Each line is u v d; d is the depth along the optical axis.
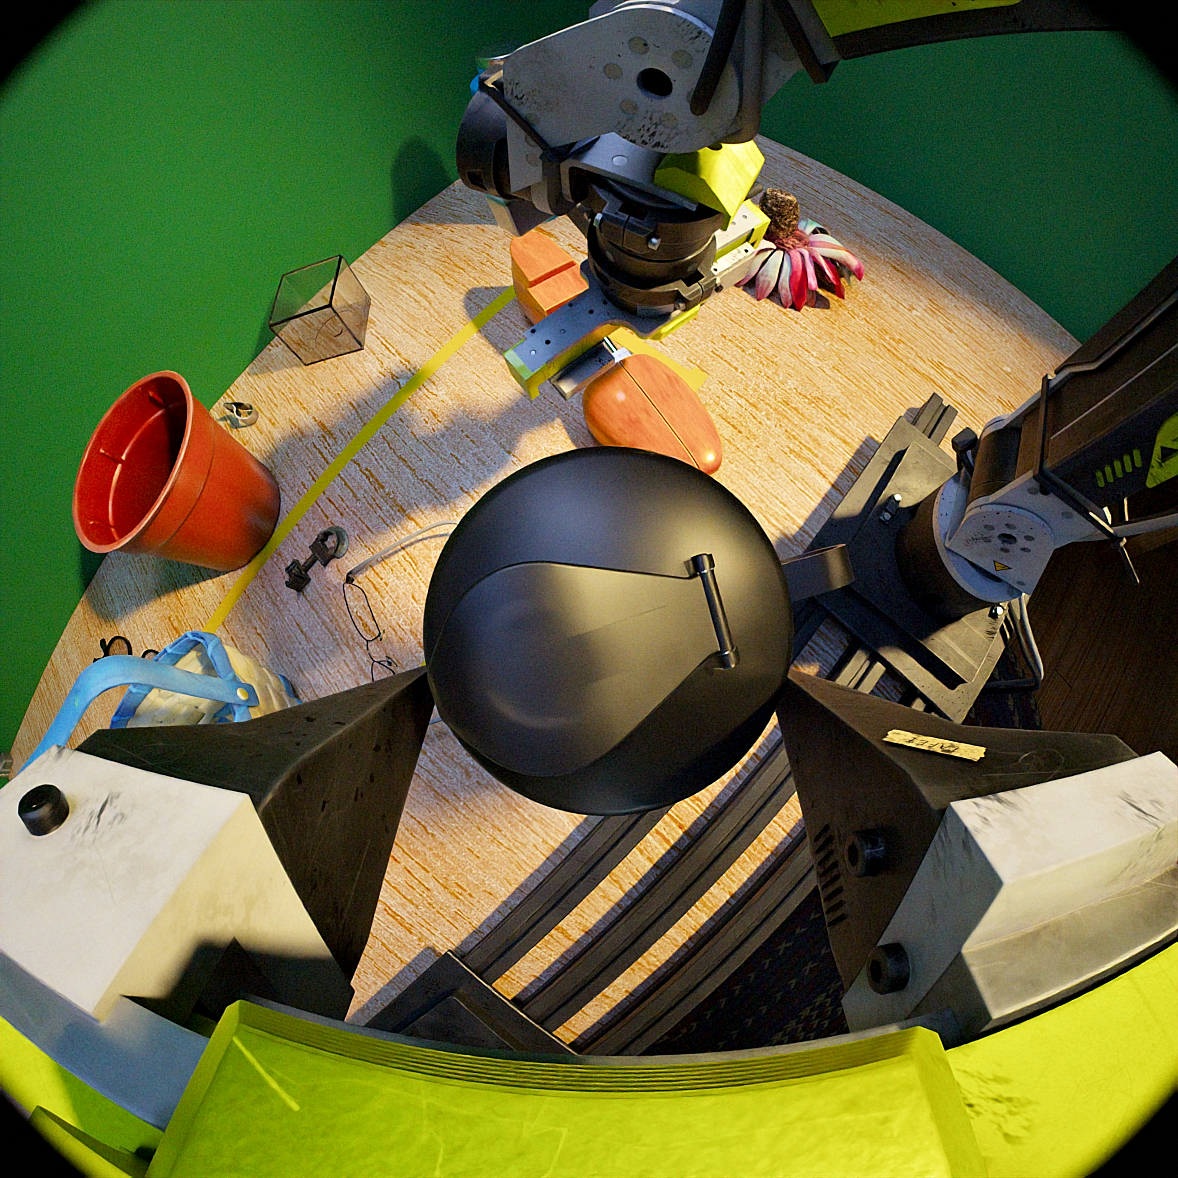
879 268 0.474
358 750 0.070
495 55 0.321
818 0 0.070
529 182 0.179
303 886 0.051
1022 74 0.240
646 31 0.098
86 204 0.248
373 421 0.486
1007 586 0.280
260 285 0.467
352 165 0.440
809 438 0.438
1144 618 1.053
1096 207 0.293
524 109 0.142
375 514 0.464
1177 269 0.095
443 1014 0.317
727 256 0.279
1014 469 0.222
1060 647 1.081
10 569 0.376
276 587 0.460
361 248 0.539
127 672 0.222
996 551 0.253
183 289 0.393
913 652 0.357
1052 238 0.365
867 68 0.356
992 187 0.376
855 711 0.072
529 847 0.390
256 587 0.462
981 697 1.081
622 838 0.358
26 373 0.294
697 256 0.216
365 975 0.374
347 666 0.436
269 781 0.050
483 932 0.377
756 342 0.464
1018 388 0.429
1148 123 0.176
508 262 0.515
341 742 0.065
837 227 0.491
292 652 0.444
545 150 0.157
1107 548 1.061
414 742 0.093
